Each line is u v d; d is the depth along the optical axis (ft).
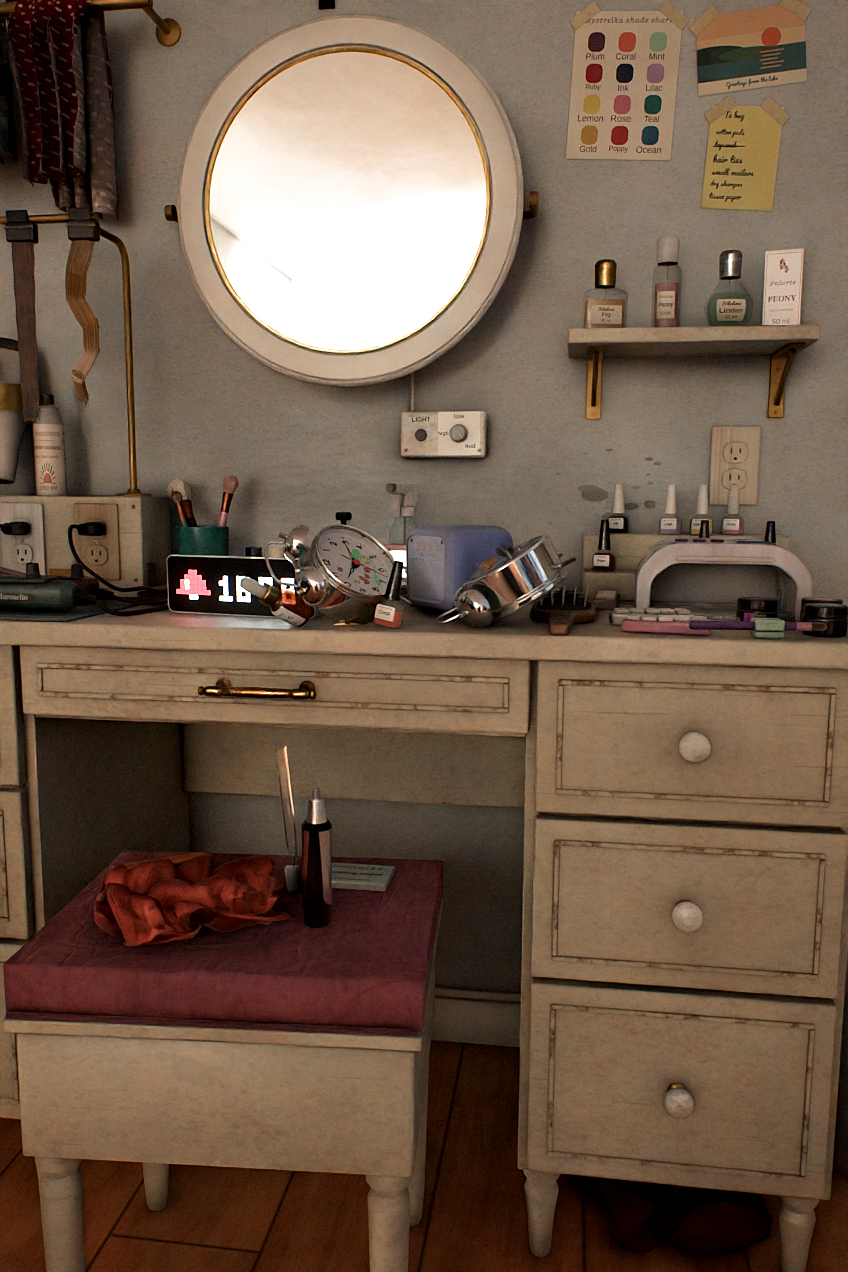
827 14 4.534
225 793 5.481
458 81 4.425
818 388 4.759
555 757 3.498
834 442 4.782
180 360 5.183
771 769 3.396
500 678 3.480
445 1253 3.924
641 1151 3.655
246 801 5.470
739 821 3.439
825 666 3.281
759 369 4.785
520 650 3.417
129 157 5.076
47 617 3.715
